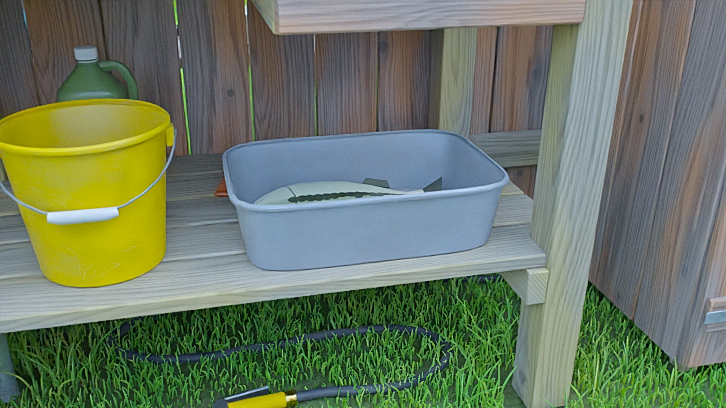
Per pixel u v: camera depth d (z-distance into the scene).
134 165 0.979
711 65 1.188
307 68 1.597
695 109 1.236
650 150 1.371
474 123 1.758
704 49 1.200
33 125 1.081
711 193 1.216
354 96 1.651
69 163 0.928
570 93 1.025
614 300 1.544
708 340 1.316
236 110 1.595
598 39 0.996
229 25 1.515
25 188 0.960
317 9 0.867
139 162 0.985
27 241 1.177
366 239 1.084
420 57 1.651
